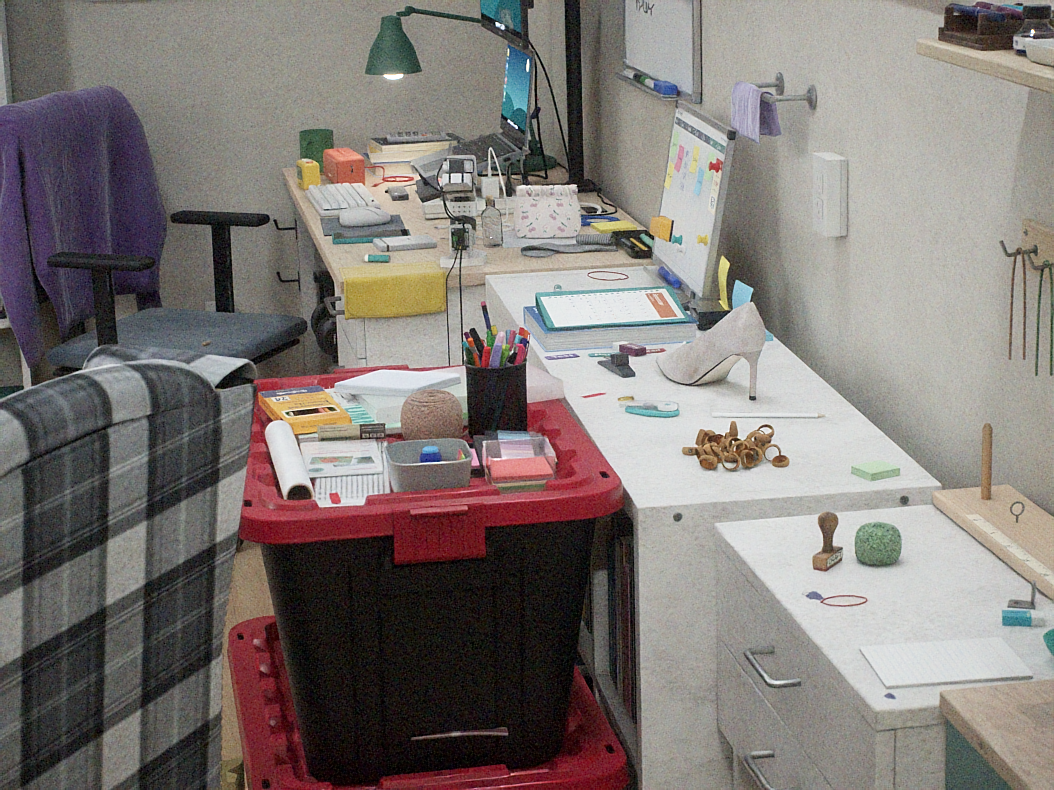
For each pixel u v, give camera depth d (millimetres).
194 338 5002
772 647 2498
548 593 2831
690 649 2831
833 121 3424
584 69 5232
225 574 2499
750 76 3857
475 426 3057
